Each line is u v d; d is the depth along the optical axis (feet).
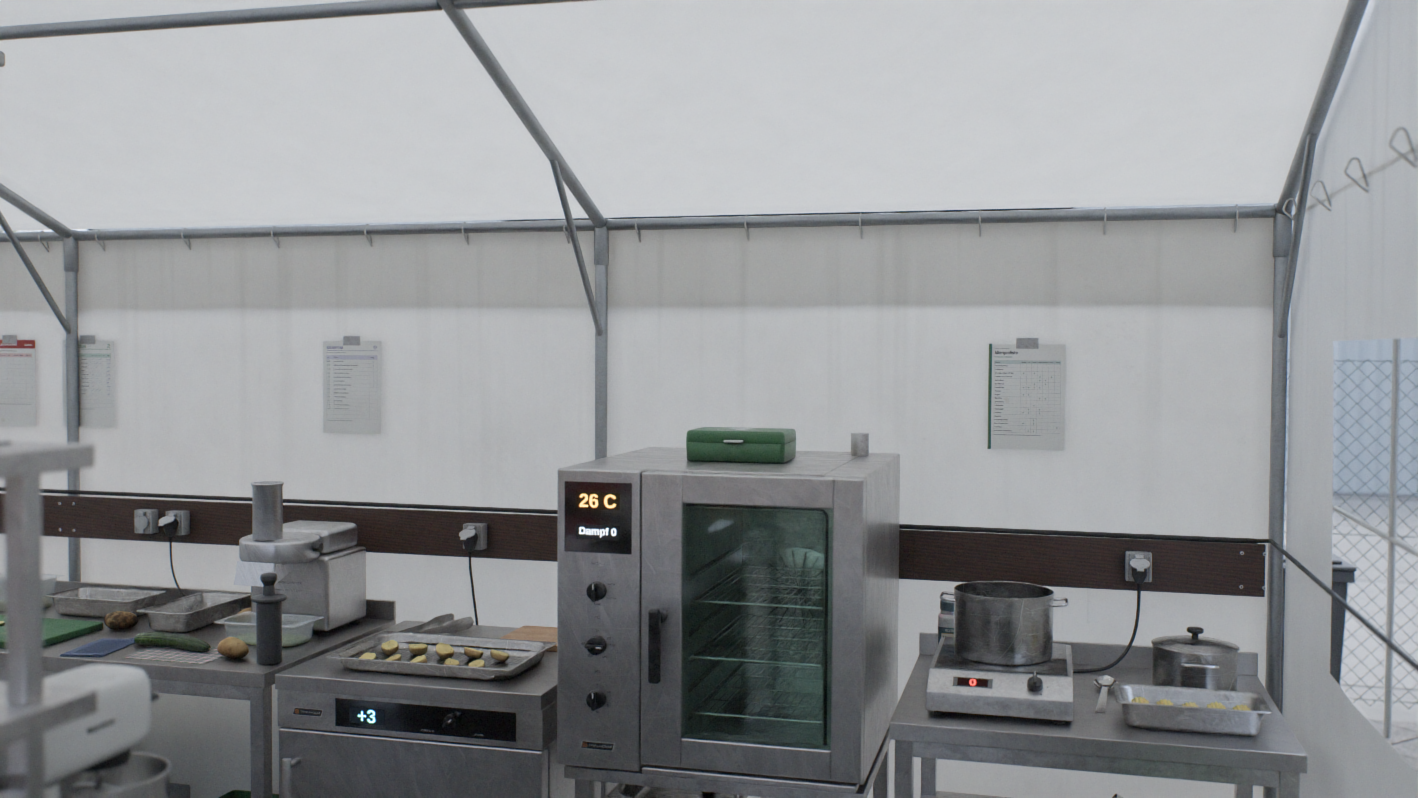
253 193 13.028
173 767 14.409
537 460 13.192
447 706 10.673
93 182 13.187
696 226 12.535
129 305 14.357
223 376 14.097
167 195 13.305
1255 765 9.061
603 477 10.140
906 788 9.732
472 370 13.355
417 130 11.519
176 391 14.246
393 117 11.342
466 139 11.596
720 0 9.307
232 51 10.570
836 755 9.737
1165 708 9.469
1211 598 11.576
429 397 13.499
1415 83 7.494
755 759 9.899
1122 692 9.969
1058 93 9.938
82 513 14.363
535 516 12.984
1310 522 10.371
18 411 14.734
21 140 12.457
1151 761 9.288
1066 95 9.954
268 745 11.207
